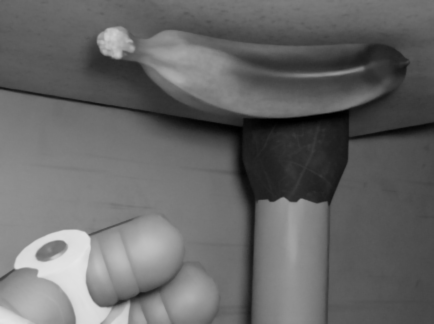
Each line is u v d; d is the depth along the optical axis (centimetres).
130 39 17.2
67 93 30.0
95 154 33.9
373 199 44.4
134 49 17.7
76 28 20.6
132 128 35.1
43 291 8.7
